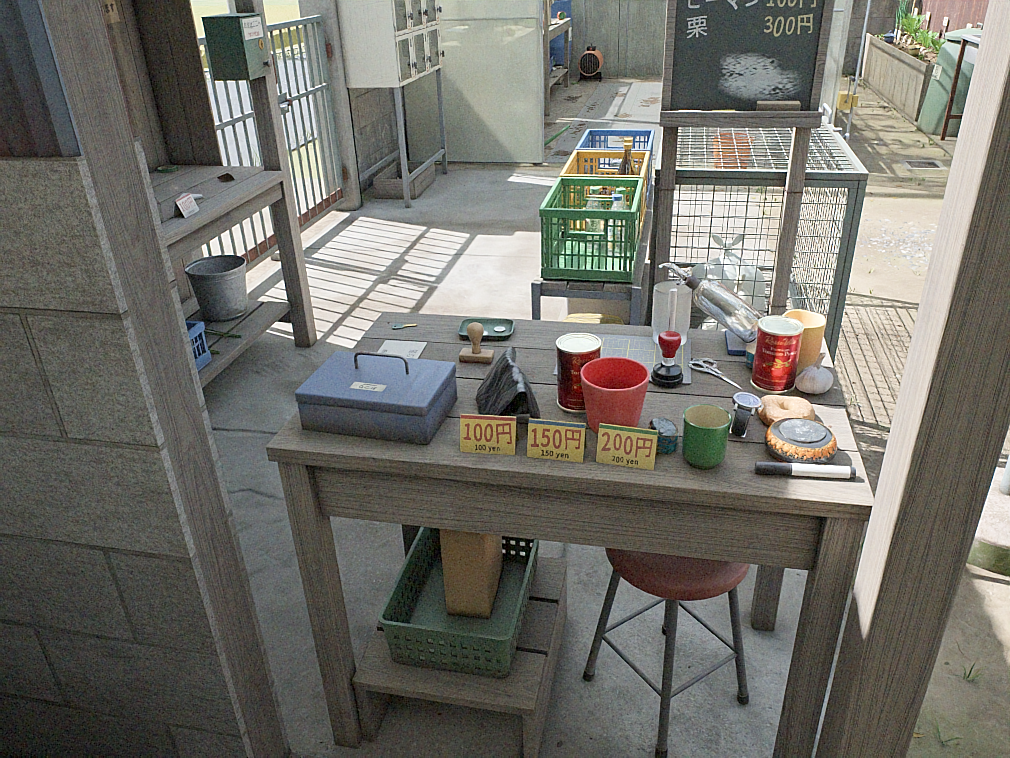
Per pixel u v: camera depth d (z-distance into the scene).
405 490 1.257
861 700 1.057
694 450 1.124
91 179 0.932
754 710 1.621
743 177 2.320
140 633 1.298
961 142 0.784
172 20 2.756
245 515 2.250
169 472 1.119
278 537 2.159
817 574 1.140
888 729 1.071
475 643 1.447
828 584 1.144
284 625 1.872
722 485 1.109
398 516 1.286
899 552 0.937
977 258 0.764
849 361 2.947
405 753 1.561
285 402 2.819
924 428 0.857
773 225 4.393
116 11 2.686
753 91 2.150
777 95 2.143
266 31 2.704
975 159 0.743
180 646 1.292
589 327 1.589
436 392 1.234
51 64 0.867
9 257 0.993
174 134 2.958
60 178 0.923
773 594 1.755
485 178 5.530
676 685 1.683
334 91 4.597
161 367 1.085
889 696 1.043
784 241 2.334
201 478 1.198
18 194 0.946
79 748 1.507
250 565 2.063
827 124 2.851
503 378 1.263
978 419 0.839
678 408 1.299
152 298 1.056
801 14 2.041
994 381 0.817
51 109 0.886
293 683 1.721
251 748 1.411
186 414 1.149
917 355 0.875
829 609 1.165
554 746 1.563
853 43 9.074
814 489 1.094
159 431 1.090
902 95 7.178
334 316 3.482
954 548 0.918
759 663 1.726
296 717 1.644
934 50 7.606
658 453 1.185
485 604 1.603
